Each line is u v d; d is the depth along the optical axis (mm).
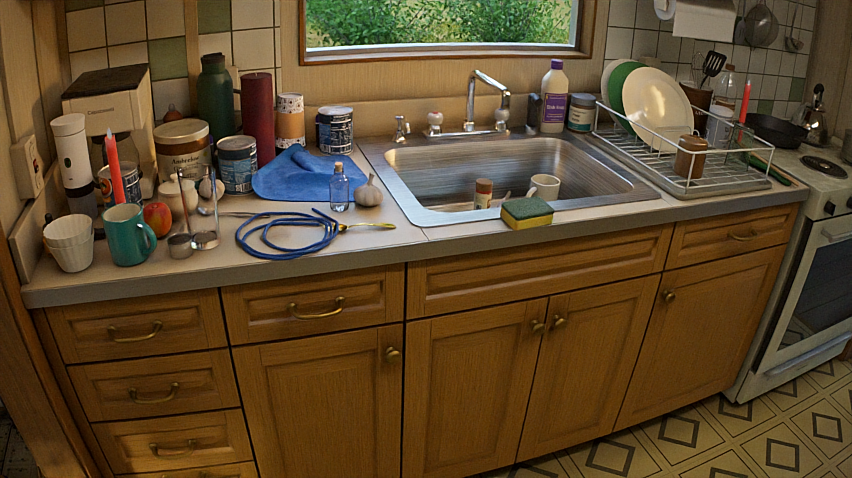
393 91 1631
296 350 1174
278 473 1330
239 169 1248
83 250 957
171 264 1014
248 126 1360
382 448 1393
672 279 1448
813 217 1495
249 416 1218
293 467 1341
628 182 1414
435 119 1678
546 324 1364
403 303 1202
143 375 1089
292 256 1049
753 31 1927
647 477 1657
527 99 1739
